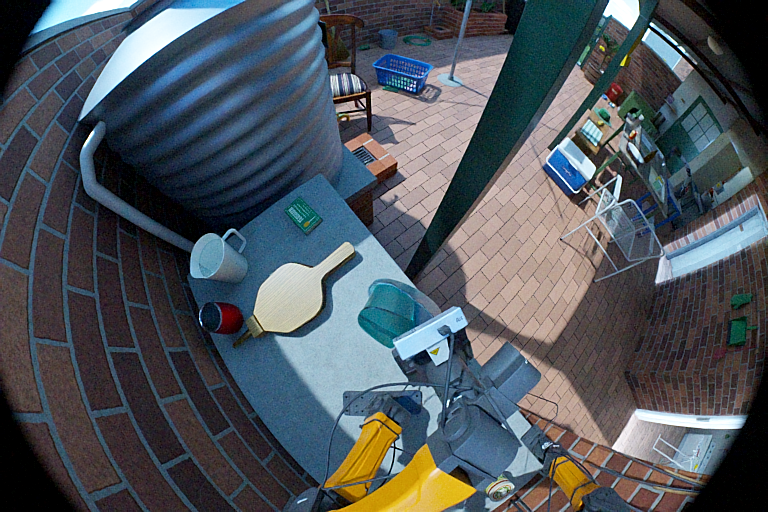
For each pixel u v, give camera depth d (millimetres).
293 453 442
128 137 293
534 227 1658
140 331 297
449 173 1806
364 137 1730
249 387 505
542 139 2023
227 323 484
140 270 393
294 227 665
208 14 200
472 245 1602
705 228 801
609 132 2278
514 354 211
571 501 147
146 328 321
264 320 536
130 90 203
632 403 1015
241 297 592
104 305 224
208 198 628
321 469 428
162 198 670
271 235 656
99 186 257
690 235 1077
